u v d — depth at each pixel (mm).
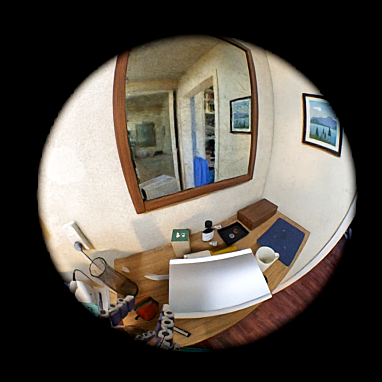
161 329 57
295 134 423
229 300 143
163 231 465
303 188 472
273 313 513
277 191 650
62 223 213
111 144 242
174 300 147
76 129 160
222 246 482
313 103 231
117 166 277
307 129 341
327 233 330
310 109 267
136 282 319
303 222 496
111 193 298
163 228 458
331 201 310
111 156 256
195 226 548
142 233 417
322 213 369
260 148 539
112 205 313
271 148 593
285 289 712
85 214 267
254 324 474
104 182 273
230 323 185
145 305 204
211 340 396
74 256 270
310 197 437
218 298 149
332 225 301
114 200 311
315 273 680
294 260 338
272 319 452
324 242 343
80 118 152
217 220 614
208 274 197
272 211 586
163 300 270
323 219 362
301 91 252
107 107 186
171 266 215
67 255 244
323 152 305
